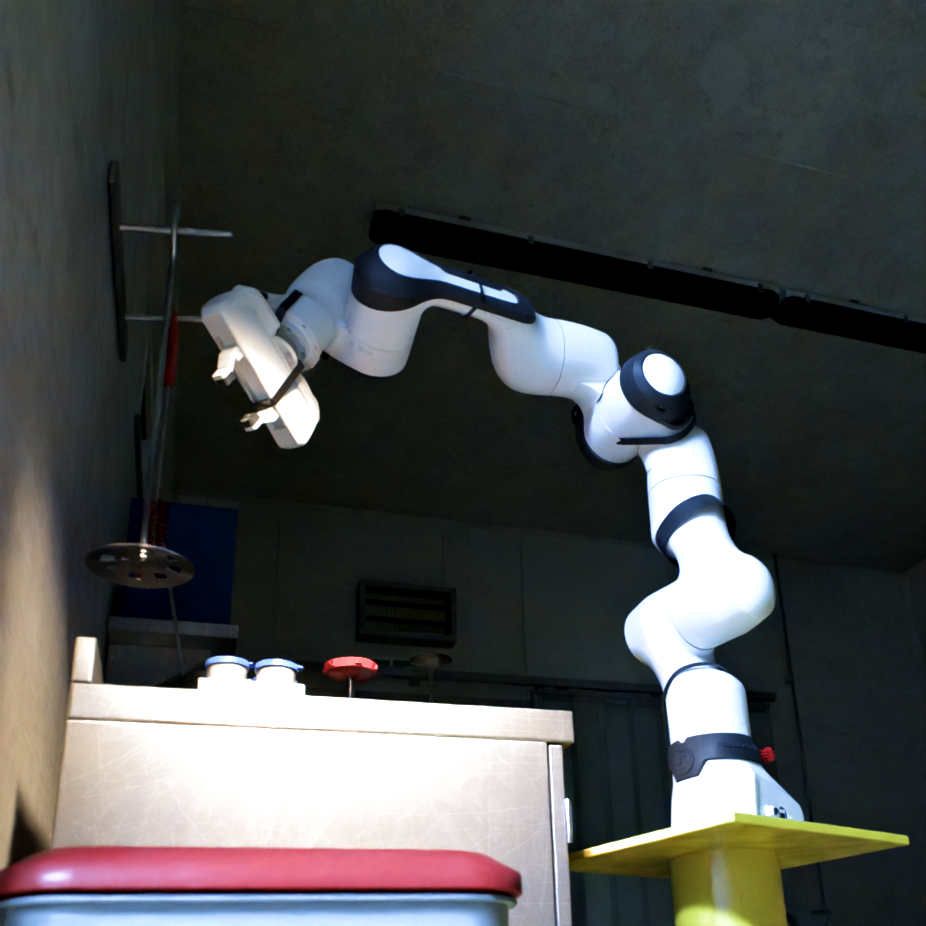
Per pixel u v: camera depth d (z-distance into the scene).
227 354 1.229
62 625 1.392
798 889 5.523
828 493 5.548
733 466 5.234
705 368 4.450
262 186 3.399
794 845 1.290
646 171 3.420
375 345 1.365
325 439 4.819
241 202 3.458
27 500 1.051
